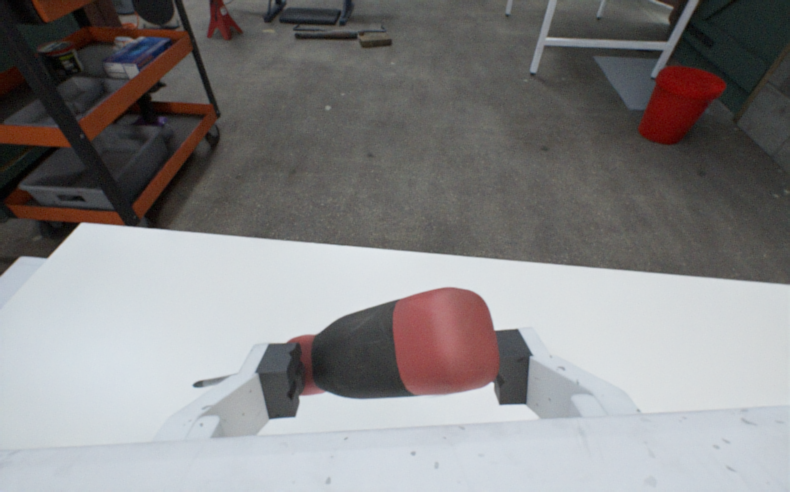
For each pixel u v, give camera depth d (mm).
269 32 2904
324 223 1506
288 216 1530
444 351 96
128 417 276
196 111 1780
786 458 66
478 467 69
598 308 345
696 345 321
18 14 934
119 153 1559
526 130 1996
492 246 1434
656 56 2686
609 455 69
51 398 285
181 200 1587
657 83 1806
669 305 348
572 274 371
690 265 1383
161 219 1509
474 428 78
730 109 2141
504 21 3142
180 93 2223
